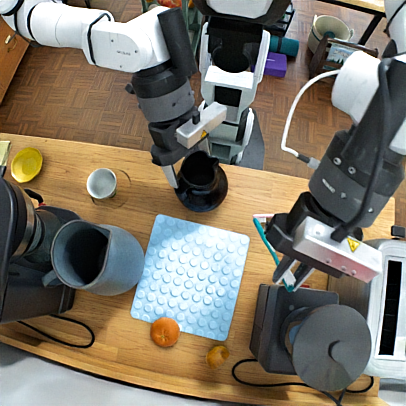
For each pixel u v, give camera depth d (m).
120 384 0.556
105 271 0.418
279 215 0.353
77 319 0.621
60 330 0.614
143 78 0.399
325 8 2.002
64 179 0.703
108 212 0.682
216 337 0.610
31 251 0.515
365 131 0.218
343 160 0.261
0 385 0.412
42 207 0.648
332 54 1.565
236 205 0.684
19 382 0.440
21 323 0.575
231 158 1.329
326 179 0.280
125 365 0.592
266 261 0.652
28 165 0.709
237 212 0.680
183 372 0.594
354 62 0.242
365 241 0.529
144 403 0.491
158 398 0.527
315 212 0.304
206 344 0.609
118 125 1.736
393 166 0.242
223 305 0.627
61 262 0.455
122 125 1.735
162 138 0.465
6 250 0.377
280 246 0.329
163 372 0.594
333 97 0.270
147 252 0.656
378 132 0.210
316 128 1.726
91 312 0.626
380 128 0.208
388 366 0.417
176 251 0.656
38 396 0.414
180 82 0.413
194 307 0.626
